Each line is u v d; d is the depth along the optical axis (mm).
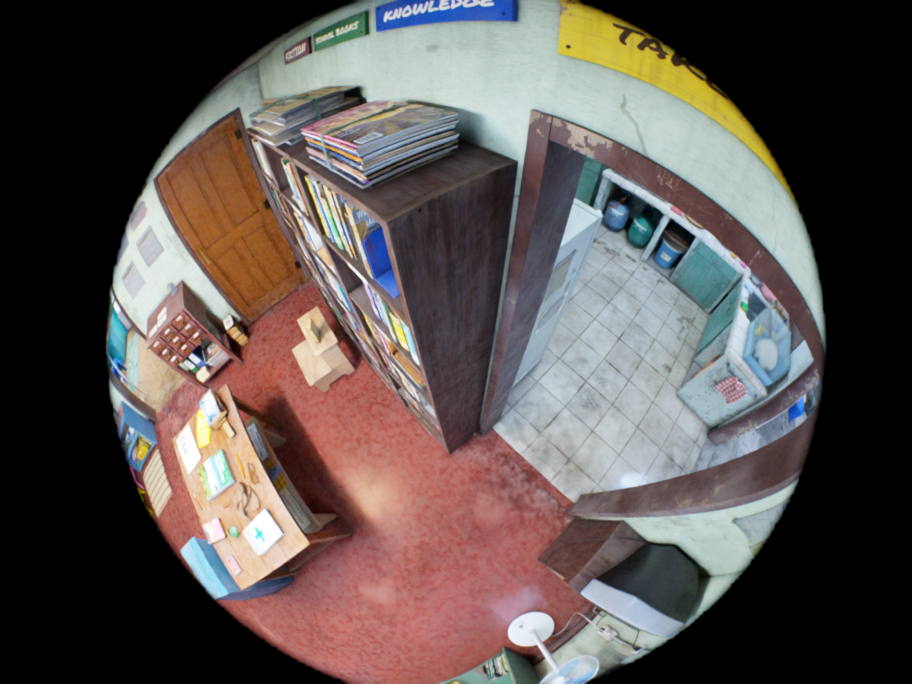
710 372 1819
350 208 510
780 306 1714
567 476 1961
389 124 405
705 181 262
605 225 3379
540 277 802
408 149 428
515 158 490
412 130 400
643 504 986
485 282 725
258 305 2570
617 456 2017
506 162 483
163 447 1840
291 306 2733
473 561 1663
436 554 1687
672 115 233
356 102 643
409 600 1494
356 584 1529
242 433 1354
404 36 392
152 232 1179
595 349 2495
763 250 233
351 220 544
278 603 1318
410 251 463
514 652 1246
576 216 1166
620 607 654
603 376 2363
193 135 981
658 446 2033
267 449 1607
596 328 2606
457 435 1755
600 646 900
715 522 596
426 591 1538
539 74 323
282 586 1380
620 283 2903
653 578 710
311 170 501
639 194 2567
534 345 1841
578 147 374
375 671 1065
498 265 714
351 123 424
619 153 331
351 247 691
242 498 1136
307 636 1180
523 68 331
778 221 189
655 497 940
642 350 2490
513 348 1085
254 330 2588
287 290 2762
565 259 1187
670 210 2412
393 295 659
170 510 1484
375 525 1776
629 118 286
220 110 1034
